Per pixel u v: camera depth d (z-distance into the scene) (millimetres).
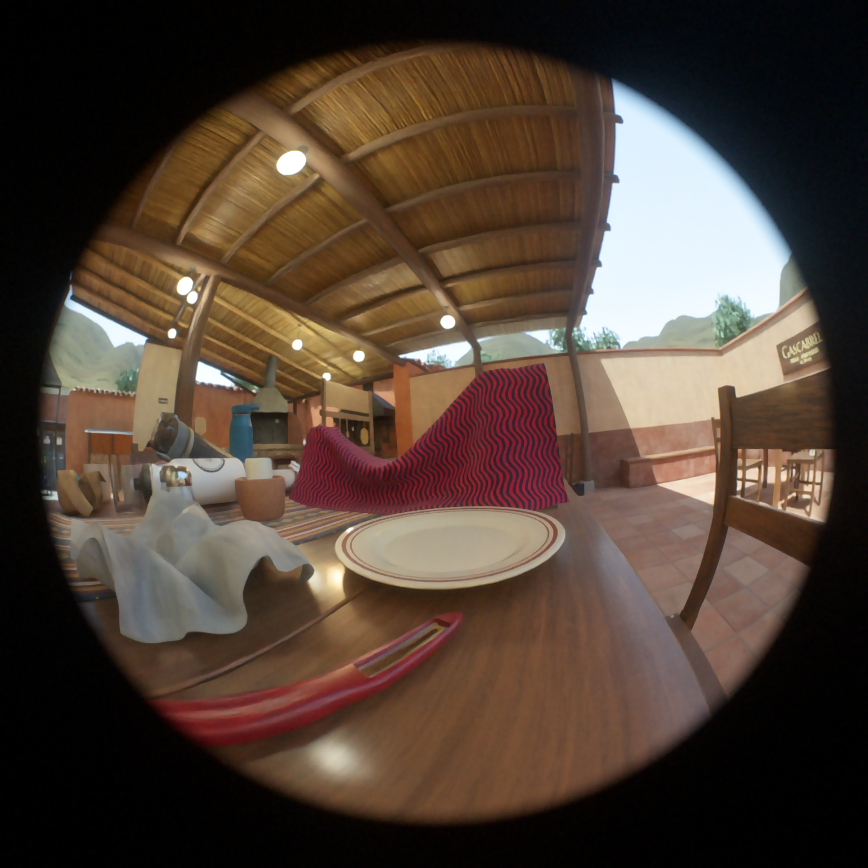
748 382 1797
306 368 5139
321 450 435
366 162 926
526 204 1384
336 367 5230
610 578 110
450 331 3839
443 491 371
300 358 4686
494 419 335
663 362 3128
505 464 315
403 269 2331
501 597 120
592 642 64
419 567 161
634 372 3368
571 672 51
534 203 1352
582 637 70
